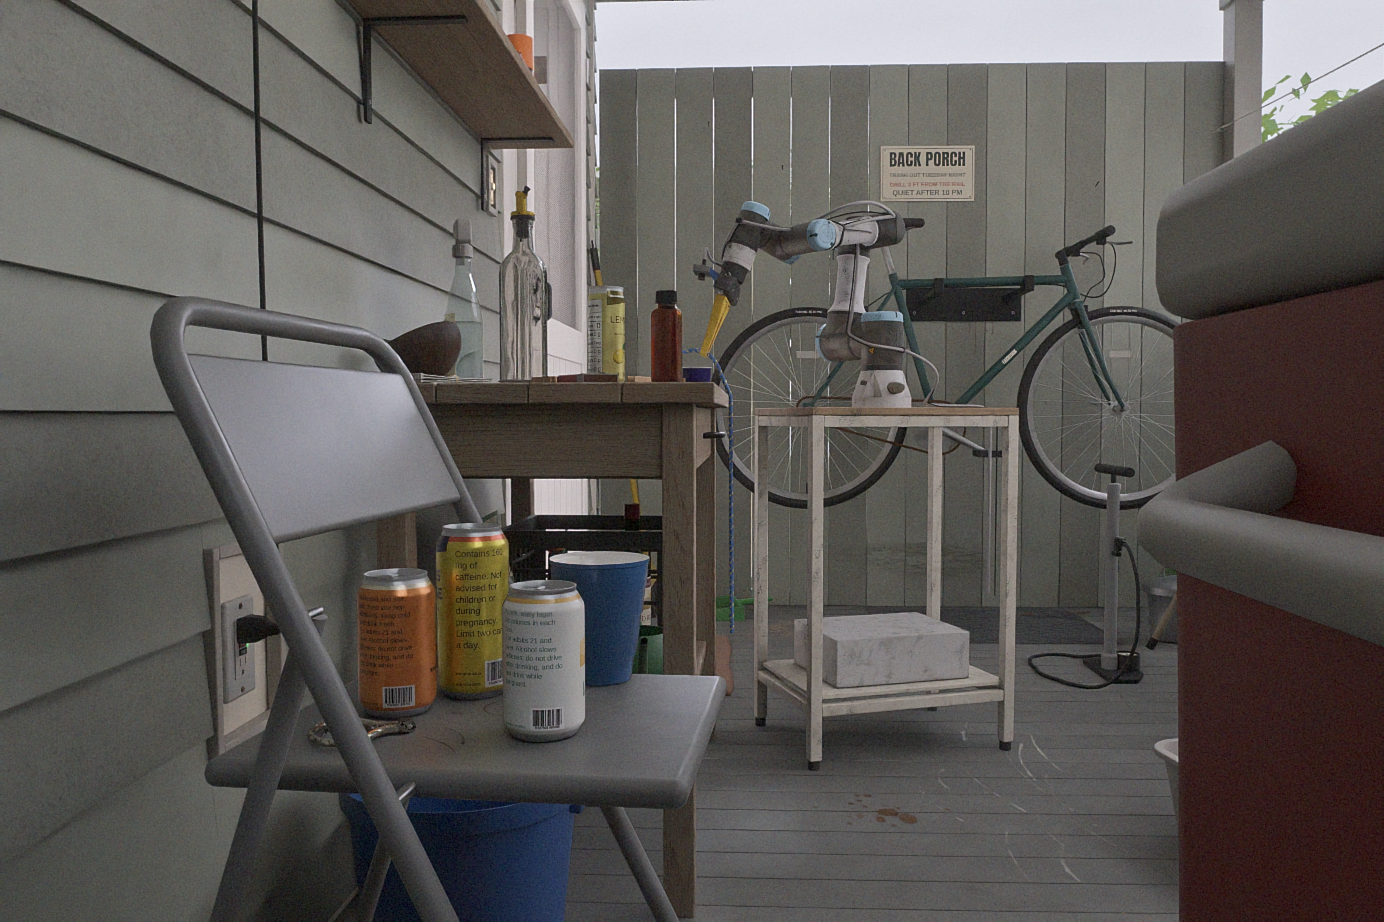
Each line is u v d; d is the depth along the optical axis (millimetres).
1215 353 316
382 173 1638
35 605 845
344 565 1487
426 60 1728
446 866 1184
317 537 1404
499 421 1476
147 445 1007
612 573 989
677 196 3905
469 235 1673
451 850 1182
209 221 1122
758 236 2221
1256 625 294
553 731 830
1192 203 333
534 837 1226
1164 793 1974
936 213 3858
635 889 1580
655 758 797
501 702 953
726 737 2333
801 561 3948
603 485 3973
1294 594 192
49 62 855
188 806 1075
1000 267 3856
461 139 2103
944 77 3832
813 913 1502
